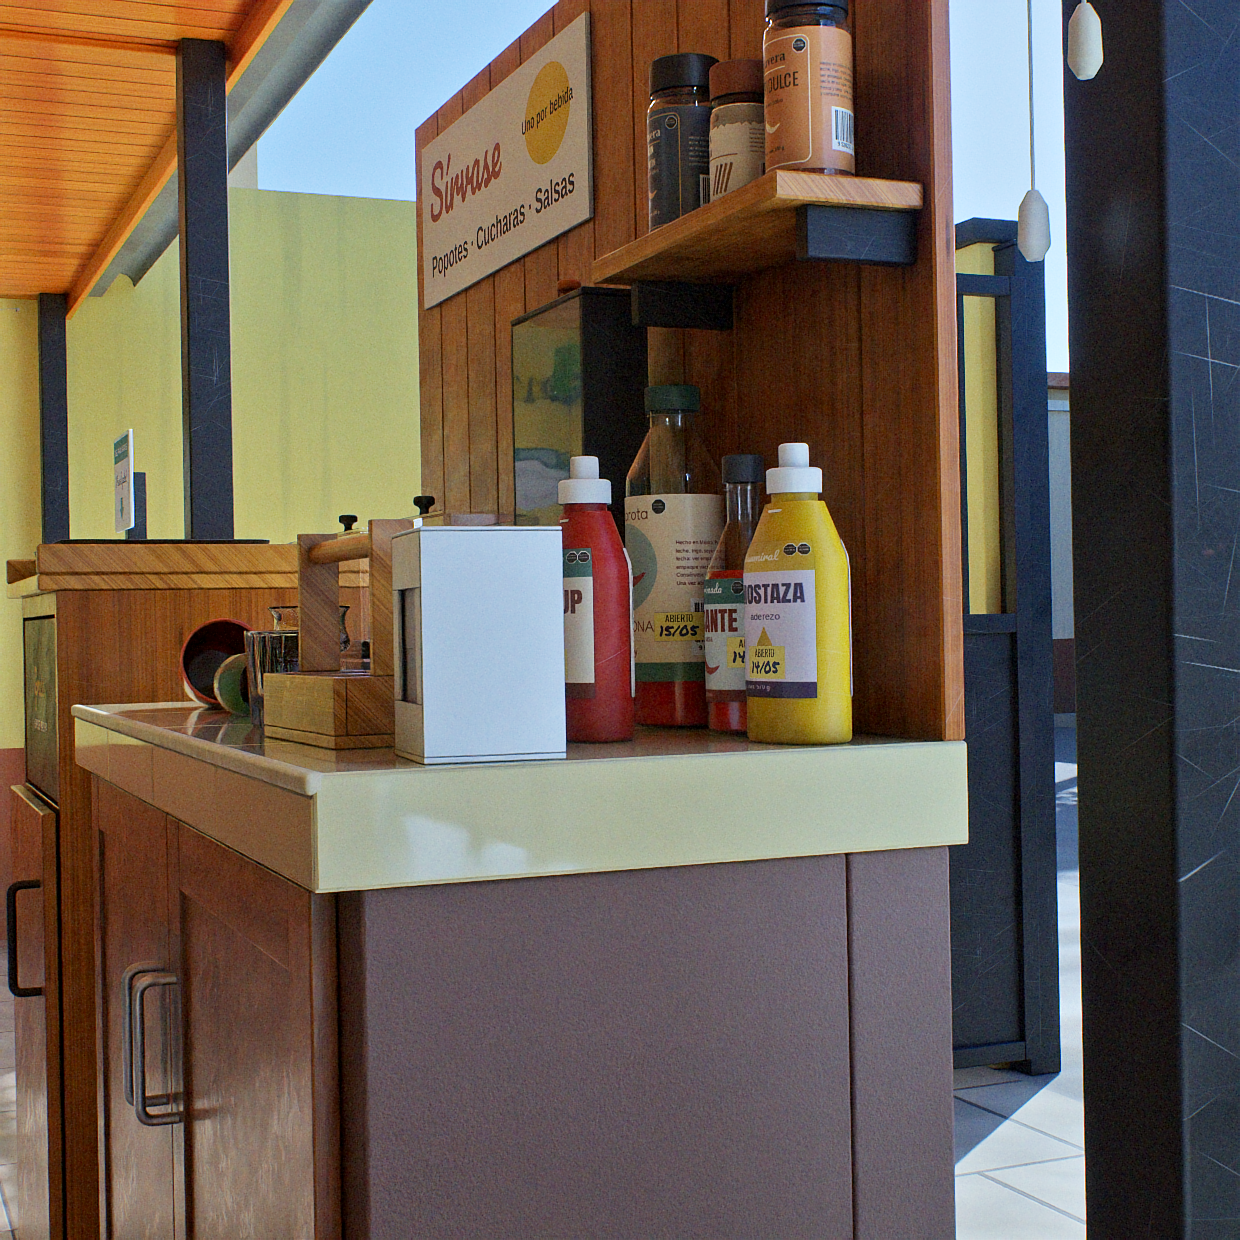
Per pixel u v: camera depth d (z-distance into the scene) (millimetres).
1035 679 3921
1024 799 3849
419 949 1092
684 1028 1160
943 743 1229
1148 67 888
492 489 2072
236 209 6237
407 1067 1088
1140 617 900
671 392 1441
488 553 1123
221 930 1408
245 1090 1332
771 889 1185
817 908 1198
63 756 2347
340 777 1064
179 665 1975
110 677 2371
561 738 1135
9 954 2362
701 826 1155
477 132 2083
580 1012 1132
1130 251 902
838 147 1245
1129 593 907
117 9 3211
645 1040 1149
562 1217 1126
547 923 1124
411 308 6476
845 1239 1204
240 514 6231
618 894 1143
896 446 1276
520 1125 1116
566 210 1832
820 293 1371
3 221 4835
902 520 1270
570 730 1294
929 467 1237
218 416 3383
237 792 1260
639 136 1676
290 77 3892
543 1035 1122
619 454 1543
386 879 1074
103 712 1933
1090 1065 942
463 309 2158
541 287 1916
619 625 1289
